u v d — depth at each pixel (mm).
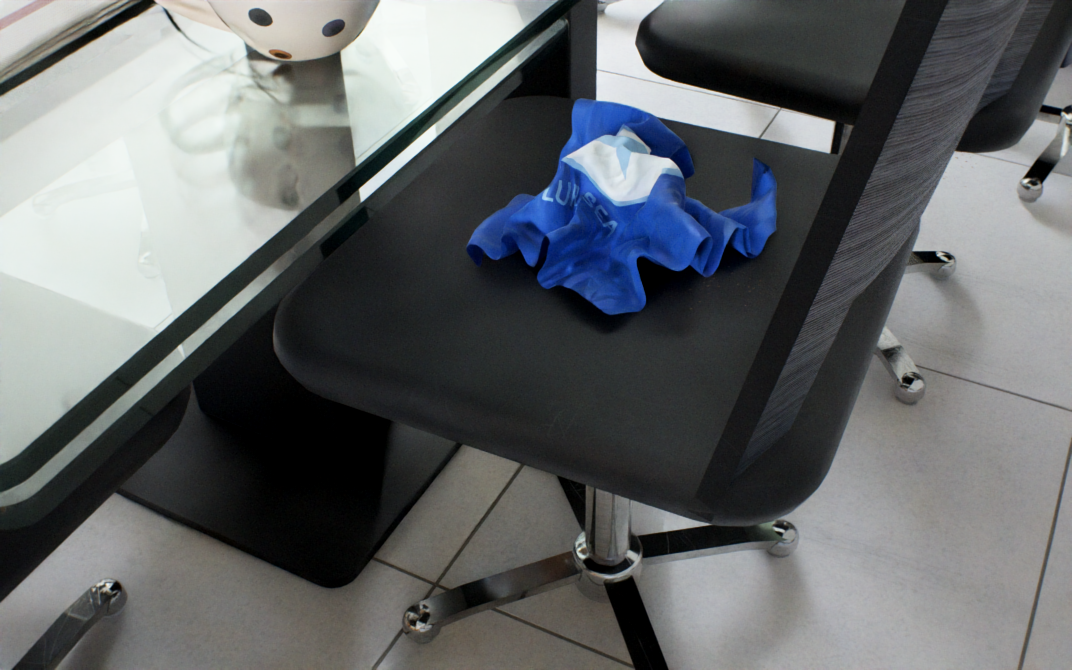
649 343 854
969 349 1547
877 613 1218
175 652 1203
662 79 2173
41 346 871
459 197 1015
